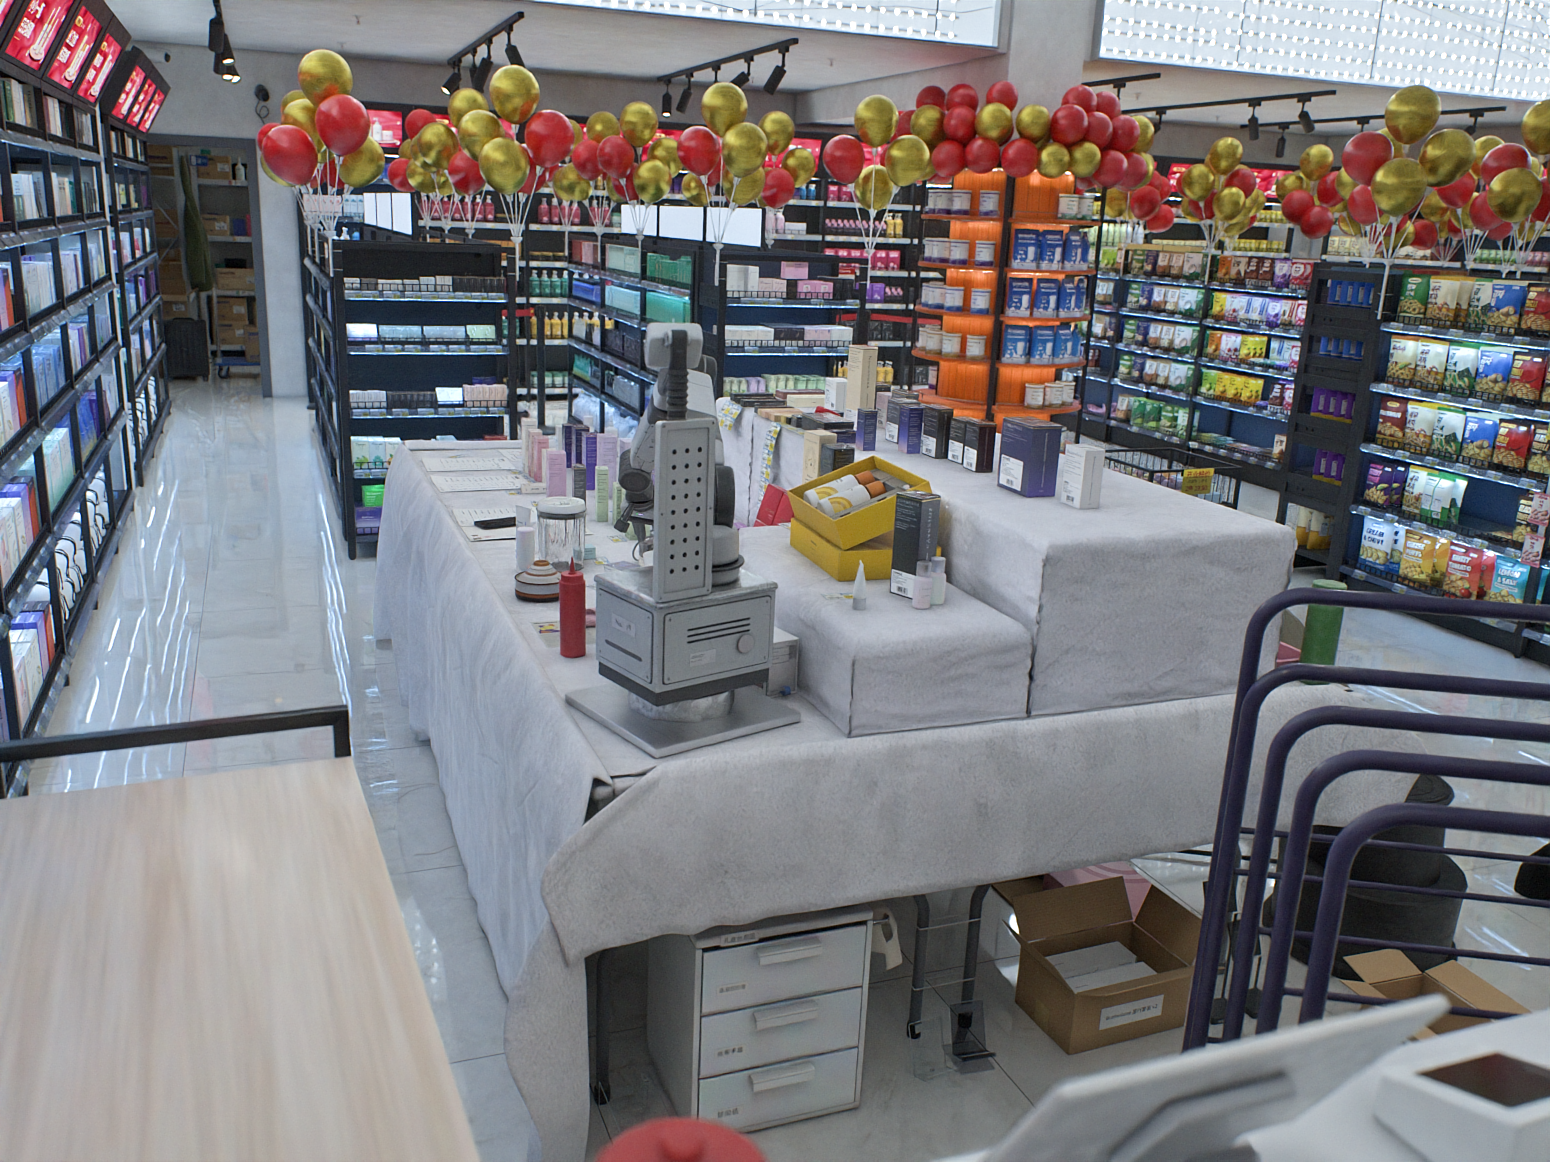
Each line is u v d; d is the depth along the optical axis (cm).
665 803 206.1
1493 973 301.3
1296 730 185.5
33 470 419.7
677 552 212.6
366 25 837.1
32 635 396.2
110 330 660.3
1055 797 232.8
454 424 641.6
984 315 856.7
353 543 602.1
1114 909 288.4
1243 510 798.9
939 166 819.2
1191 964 272.5
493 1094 245.8
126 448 668.6
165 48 983.2
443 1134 98.0
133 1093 101.0
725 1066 231.1
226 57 783.0
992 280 869.3
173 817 145.7
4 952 118.7
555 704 228.8
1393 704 474.2
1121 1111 65.3
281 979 116.5
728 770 210.1
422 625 391.1
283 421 967.2
